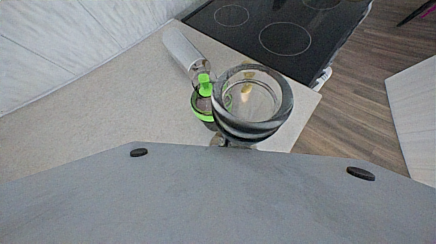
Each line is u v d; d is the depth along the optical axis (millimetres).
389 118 1228
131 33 397
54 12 289
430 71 1126
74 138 292
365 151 1114
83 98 335
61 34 308
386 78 1409
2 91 303
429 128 1025
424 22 1705
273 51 406
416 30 1662
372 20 1789
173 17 475
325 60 383
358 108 1278
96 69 375
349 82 1408
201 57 293
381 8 1872
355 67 1488
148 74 364
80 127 302
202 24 476
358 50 1591
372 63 1500
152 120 304
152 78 357
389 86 1339
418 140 1052
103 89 346
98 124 304
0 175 268
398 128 1172
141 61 385
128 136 289
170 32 328
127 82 354
